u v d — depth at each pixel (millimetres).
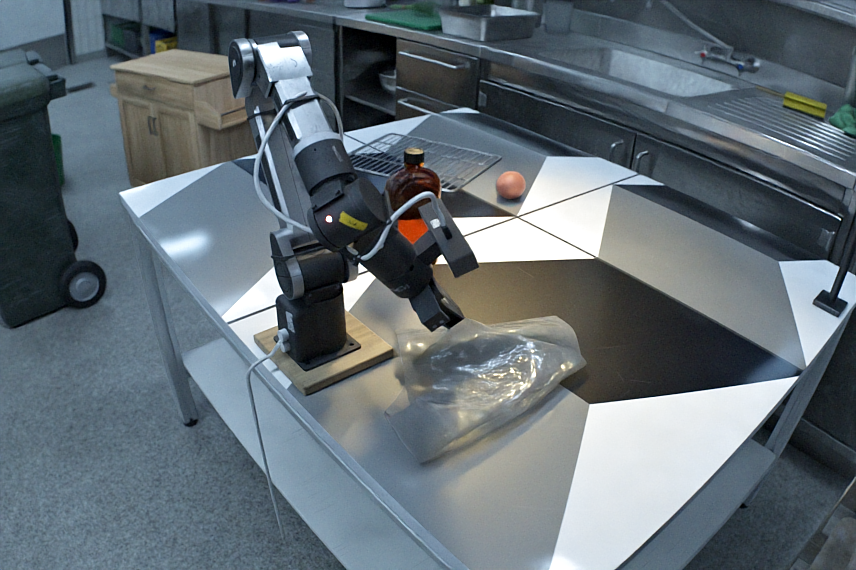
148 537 1369
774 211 1434
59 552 1281
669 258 1151
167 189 1345
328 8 2825
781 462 1632
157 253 1220
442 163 1499
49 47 5887
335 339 846
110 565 1279
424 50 2246
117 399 1782
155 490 1501
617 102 1723
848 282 1106
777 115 1590
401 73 2396
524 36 2215
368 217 659
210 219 1221
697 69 2026
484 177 1436
